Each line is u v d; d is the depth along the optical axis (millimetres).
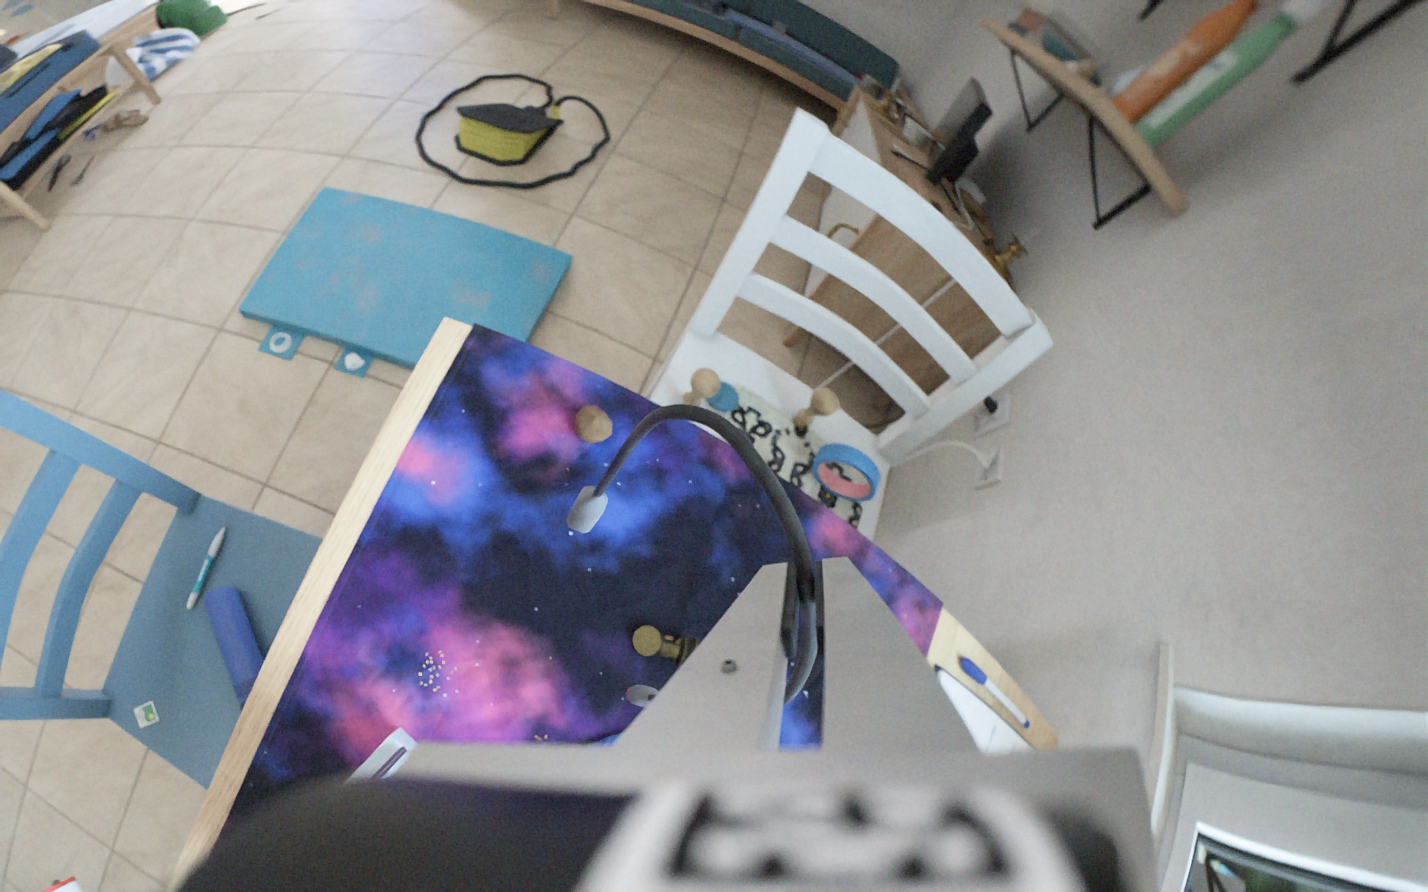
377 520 436
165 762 1305
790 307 497
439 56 998
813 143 238
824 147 235
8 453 1315
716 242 980
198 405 1217
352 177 1101
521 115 951
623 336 1055
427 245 1061
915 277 500
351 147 1091
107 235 1216
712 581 400
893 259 505
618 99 942
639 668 415
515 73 963
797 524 96
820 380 983
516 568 423
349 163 1096
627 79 916
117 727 1319
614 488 405
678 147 945
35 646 1342
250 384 1194
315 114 1087
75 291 1245
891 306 386
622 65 903
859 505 615
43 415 478
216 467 1223
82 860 1375
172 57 1048
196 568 770
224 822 480
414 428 426
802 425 609
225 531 758
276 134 1111
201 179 1158
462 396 416
